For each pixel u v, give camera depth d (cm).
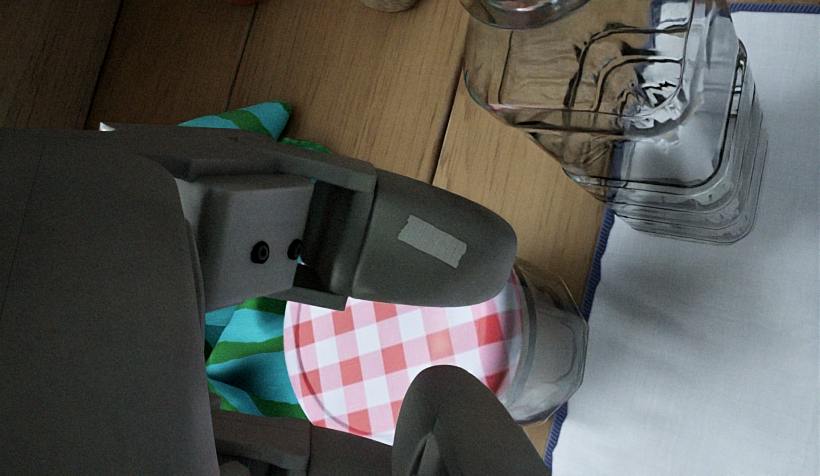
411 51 36.2
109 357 5.3
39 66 46.1
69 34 47.3
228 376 36.2
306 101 39.2
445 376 12.8
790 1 27.1
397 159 35.3
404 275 13.1
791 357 24.8
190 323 6.3
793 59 26.6
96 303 5.6
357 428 22.0
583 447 28.0
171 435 5.2
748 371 25.5
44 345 5.0
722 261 26.6
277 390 36.3
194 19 45.7
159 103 45.9
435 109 34.7
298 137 39.0
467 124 33.6
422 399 12.1
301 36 40.4
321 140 38.1
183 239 7.5
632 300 28.1
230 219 10.5
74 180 7.2
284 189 11.4
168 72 46.0
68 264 5.8
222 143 12.1
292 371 23.7
